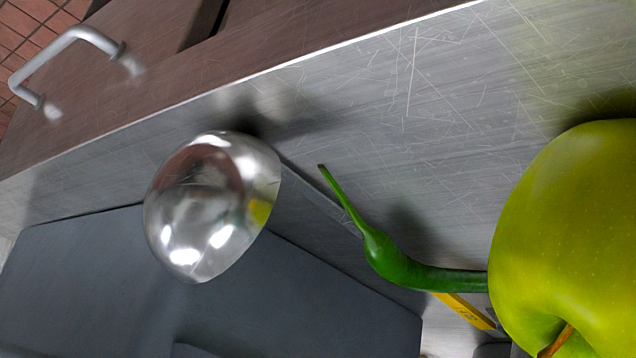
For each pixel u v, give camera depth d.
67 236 0.505
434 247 0.393
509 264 0.203
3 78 2.227
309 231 0.418
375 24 0.212
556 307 0.189
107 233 0.450
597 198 0.183
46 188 0.465
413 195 0.328
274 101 0.270
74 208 0.499
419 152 0.283
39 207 0.524
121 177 0.403
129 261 0.403
